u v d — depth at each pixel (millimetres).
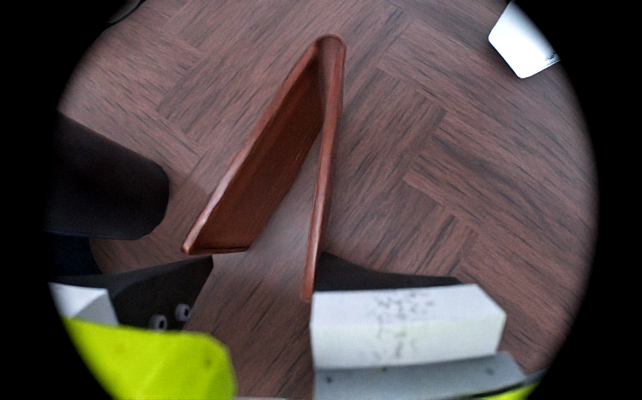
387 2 196
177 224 173
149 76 197
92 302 52
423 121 176
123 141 188
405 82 182
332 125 96
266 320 160
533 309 150
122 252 172
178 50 199
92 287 63
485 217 162
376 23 192
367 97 181
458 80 180
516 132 171
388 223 166
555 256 155
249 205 120
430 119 176
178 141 184
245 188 107
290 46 192
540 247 157
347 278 67
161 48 201
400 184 169
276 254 166
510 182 165
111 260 172
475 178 167
